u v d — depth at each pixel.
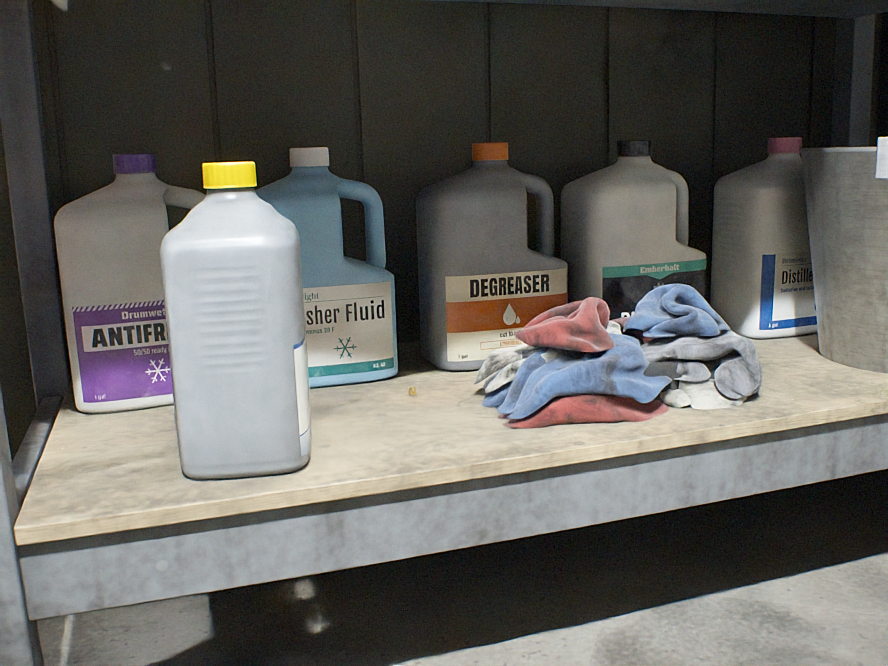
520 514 0.797
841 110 1.407
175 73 1.141
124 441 0.846
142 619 0.975
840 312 1.041
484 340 1.073
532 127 1.318
